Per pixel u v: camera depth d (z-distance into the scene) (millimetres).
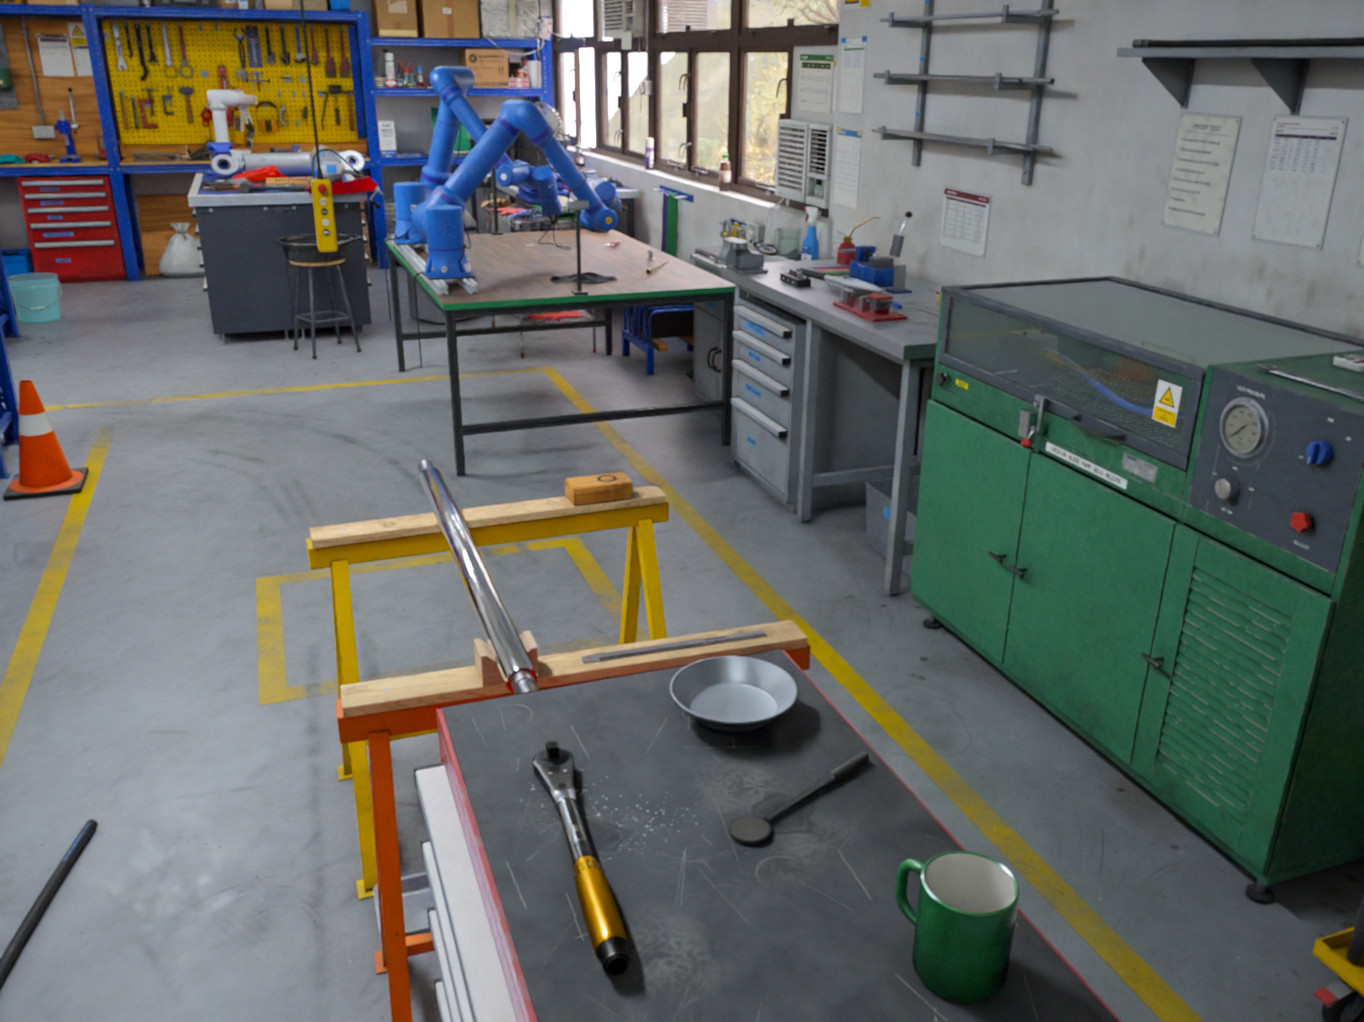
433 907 1428
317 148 3949
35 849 2563
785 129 5646
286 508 4505
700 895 1057
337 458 5071
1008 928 919
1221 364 2356
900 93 4506
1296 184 2835
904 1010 932
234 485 4740
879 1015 927
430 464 2565
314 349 6705
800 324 4227
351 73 9444
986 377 3089
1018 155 3857
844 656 3432
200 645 3455
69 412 5677
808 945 999
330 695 3192
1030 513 2957
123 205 8758
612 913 991
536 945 996
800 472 4355
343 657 2386
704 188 6605
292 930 2334
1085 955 2291
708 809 1179
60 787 2780
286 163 7712
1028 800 2771
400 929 1803
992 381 3066
